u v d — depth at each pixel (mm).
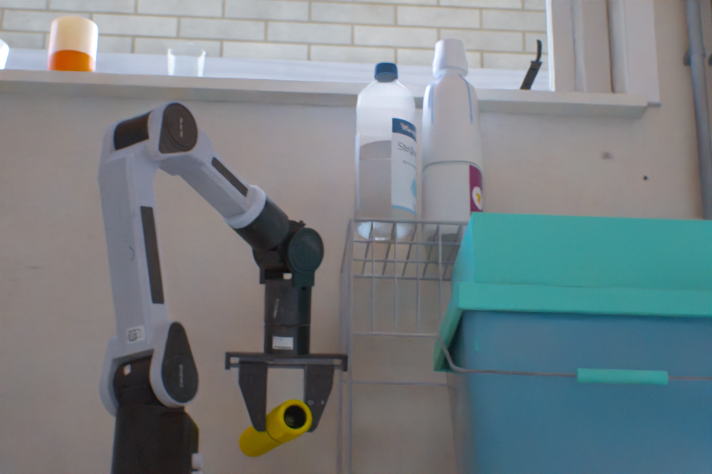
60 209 2313
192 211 2328
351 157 2381
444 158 2188
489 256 1845
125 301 1727
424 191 2189
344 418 2227
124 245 1734
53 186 2326
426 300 2303
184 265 2295
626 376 1762
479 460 1772
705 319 1825
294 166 2368
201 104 2395
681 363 1807
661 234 1872
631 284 1845
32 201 2314
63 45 2400
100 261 2287
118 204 1743
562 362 1797
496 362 1791
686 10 2488
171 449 1662
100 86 2357
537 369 1792
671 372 1803
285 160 2370
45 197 2318
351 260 2073
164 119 1774
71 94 2381
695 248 1869
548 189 2386
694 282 1852
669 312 1813
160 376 1674
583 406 1783
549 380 1789
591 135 2426
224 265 2299
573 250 1856
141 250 1724
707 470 1772
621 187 2396
